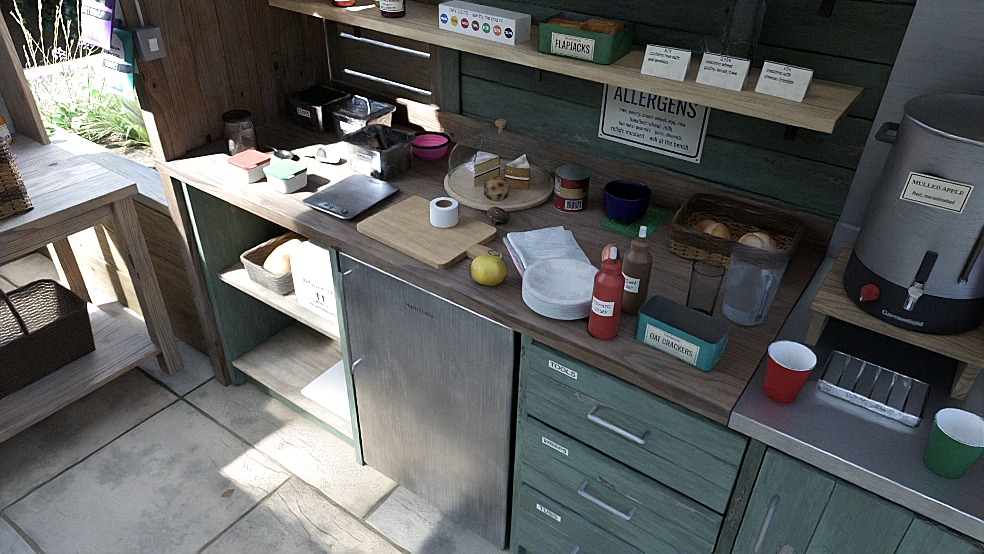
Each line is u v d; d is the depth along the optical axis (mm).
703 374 1324
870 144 1550
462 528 2079
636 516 1545
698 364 1327
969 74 1392
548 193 1909
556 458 1619
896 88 1474
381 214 1785
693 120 1771
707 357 1307
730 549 1445
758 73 1582
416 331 1731
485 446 1781
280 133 2259
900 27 1432
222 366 2509
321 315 2124
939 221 1165
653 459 1432
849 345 1407
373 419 2059
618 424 1446
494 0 1958
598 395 1442
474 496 1921
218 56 2102
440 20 1843
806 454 1192
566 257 1639
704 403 1271
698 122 1766
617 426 1450
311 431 2391
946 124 1127
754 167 1737
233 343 2474
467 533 2065
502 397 1647
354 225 1771
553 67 1650
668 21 1698
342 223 1778
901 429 1217
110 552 1996
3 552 1994
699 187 1802
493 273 1513
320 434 2380
